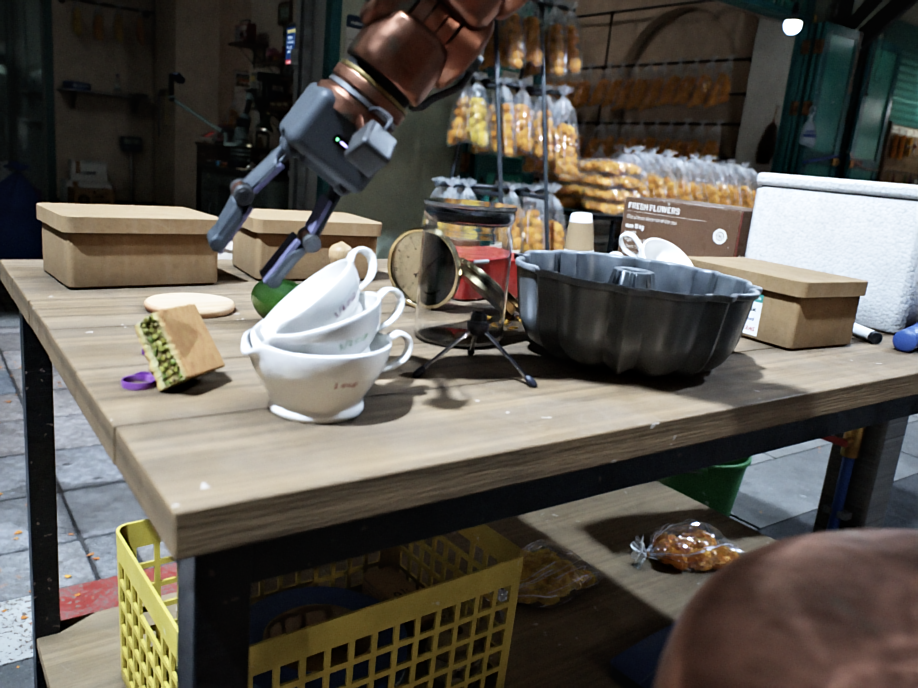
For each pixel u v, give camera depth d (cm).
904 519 241.1
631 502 187.0
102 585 166.9
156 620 91.6
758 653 25.2
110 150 847.6
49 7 782.1
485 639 108.2
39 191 537.0
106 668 113.0
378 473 48.7
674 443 66.3
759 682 23.7
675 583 151.7
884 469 186.3
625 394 71.0
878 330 116.2
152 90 857.4
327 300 53.5
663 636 129.1
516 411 63.3
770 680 23.8
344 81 55.9
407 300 101.5
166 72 817.0
